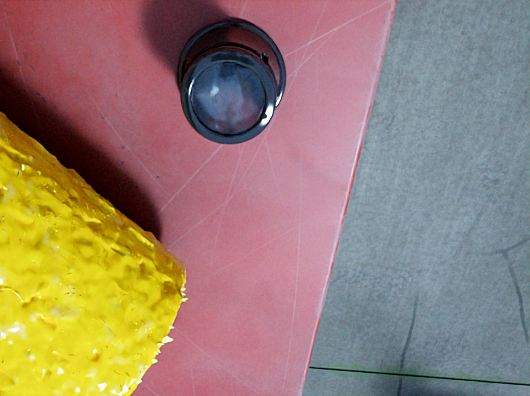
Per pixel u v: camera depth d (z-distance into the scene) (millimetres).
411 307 1558
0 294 124
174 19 162
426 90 1219
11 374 128
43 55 167
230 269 212
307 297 220
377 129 1267
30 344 129
